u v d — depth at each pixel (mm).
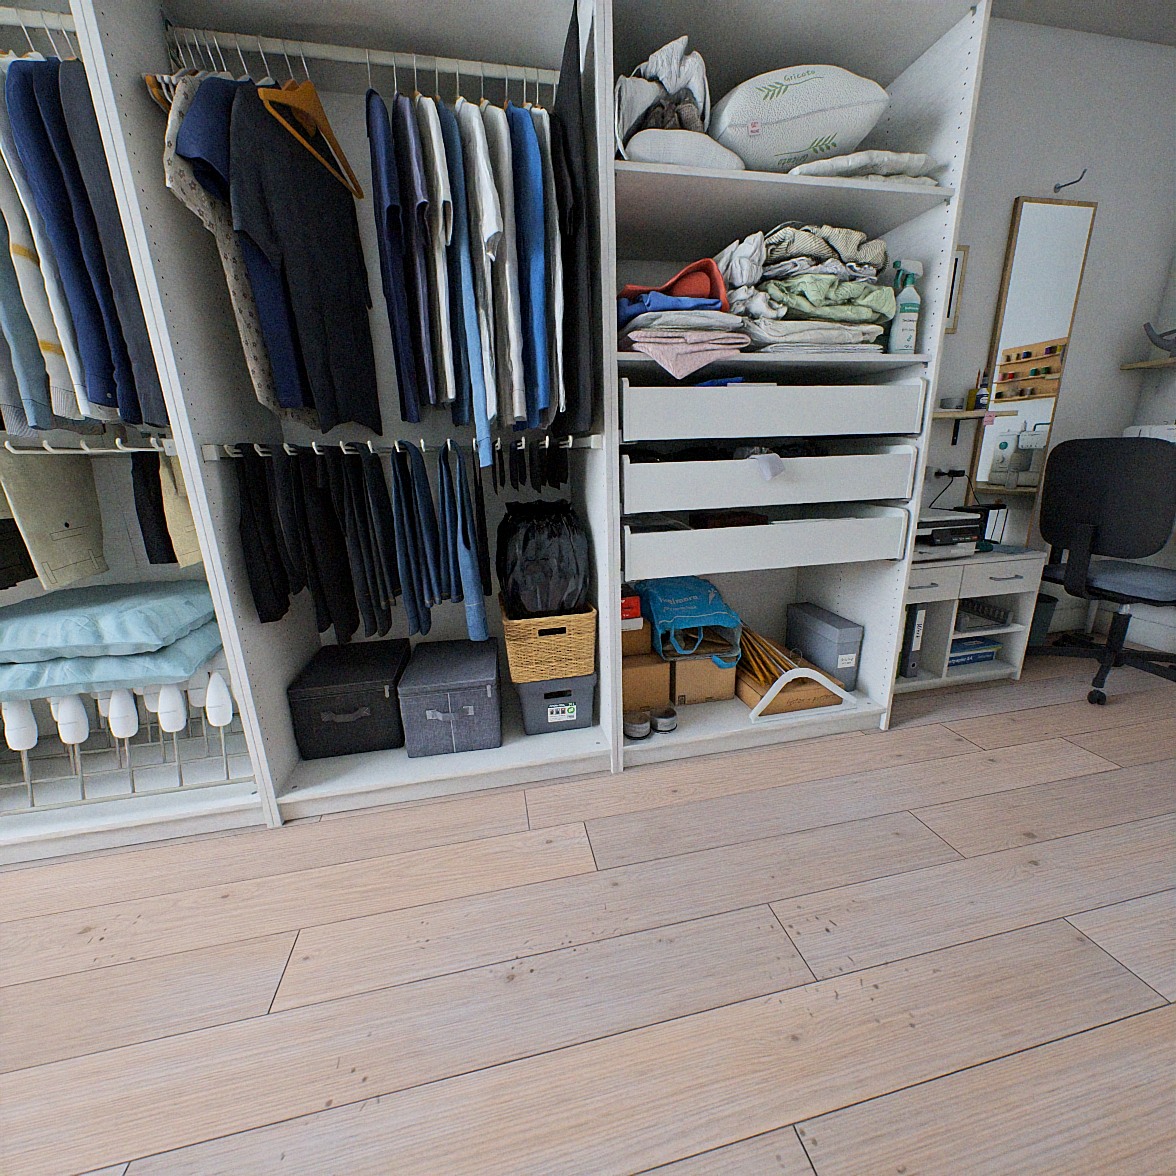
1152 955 986
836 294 1372
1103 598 1949
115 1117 791
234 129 1048
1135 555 1774
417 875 1231
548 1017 911
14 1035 910
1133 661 2006
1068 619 2638
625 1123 764
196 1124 779
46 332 1095
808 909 1107
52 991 985
